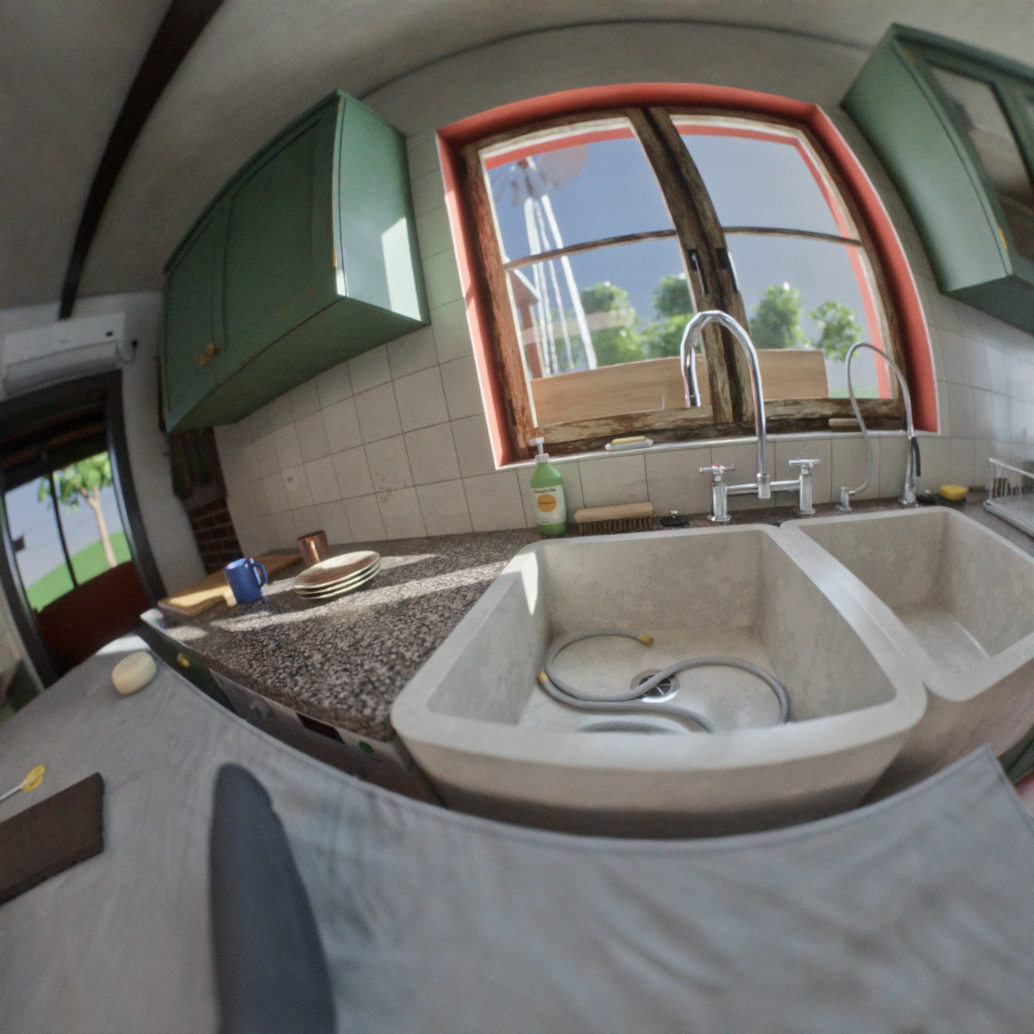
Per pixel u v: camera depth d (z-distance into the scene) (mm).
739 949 60
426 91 483
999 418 300
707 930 83
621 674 593
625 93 416
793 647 418
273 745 267
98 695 282
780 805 186
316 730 423
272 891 84
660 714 480
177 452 1338
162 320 680
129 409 1076
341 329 641
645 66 306
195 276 583
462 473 879
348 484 1005
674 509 707
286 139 363
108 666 390
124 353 951
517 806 268
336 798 211
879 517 479
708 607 647
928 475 498
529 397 871
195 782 194
